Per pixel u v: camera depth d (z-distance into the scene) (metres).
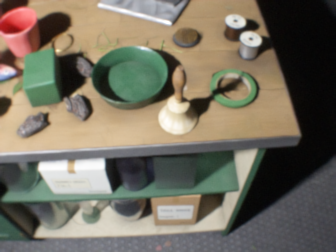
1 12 0.973
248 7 1.019
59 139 0.791
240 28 0.902
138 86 0.859
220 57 0.911
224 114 0.820
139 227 1.484
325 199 1.650
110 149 0.782
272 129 0.798
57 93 0.812
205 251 1.541
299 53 2.152
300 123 1.881
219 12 1.005
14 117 0.825
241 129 0.799
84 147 0.781
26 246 1.549
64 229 1.478
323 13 2.373
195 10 1.009
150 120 0.814
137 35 0.956
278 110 0.825
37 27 0.885
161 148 0.792
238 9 1.013
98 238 1.577
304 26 2.289
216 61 0.904
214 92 0.837
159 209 1.329
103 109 0.831
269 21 2.306
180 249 1.549
